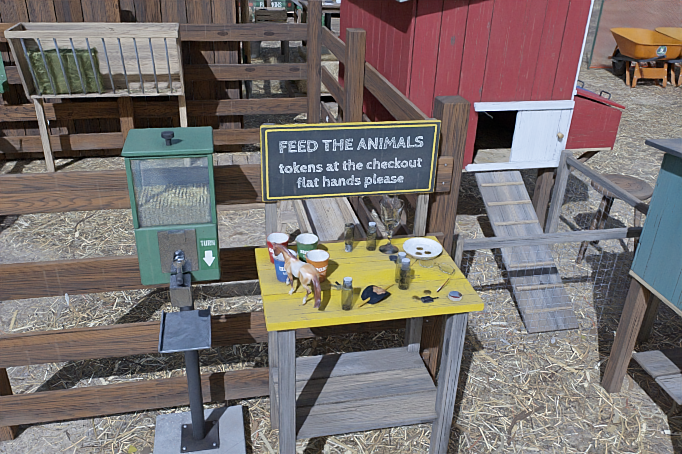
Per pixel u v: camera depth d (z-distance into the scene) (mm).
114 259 2023
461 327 1872
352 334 2963
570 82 3396
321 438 2360
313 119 5024
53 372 2653
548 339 2872
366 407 2075
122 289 2079
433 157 2041
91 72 4283
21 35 3935
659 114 6727
